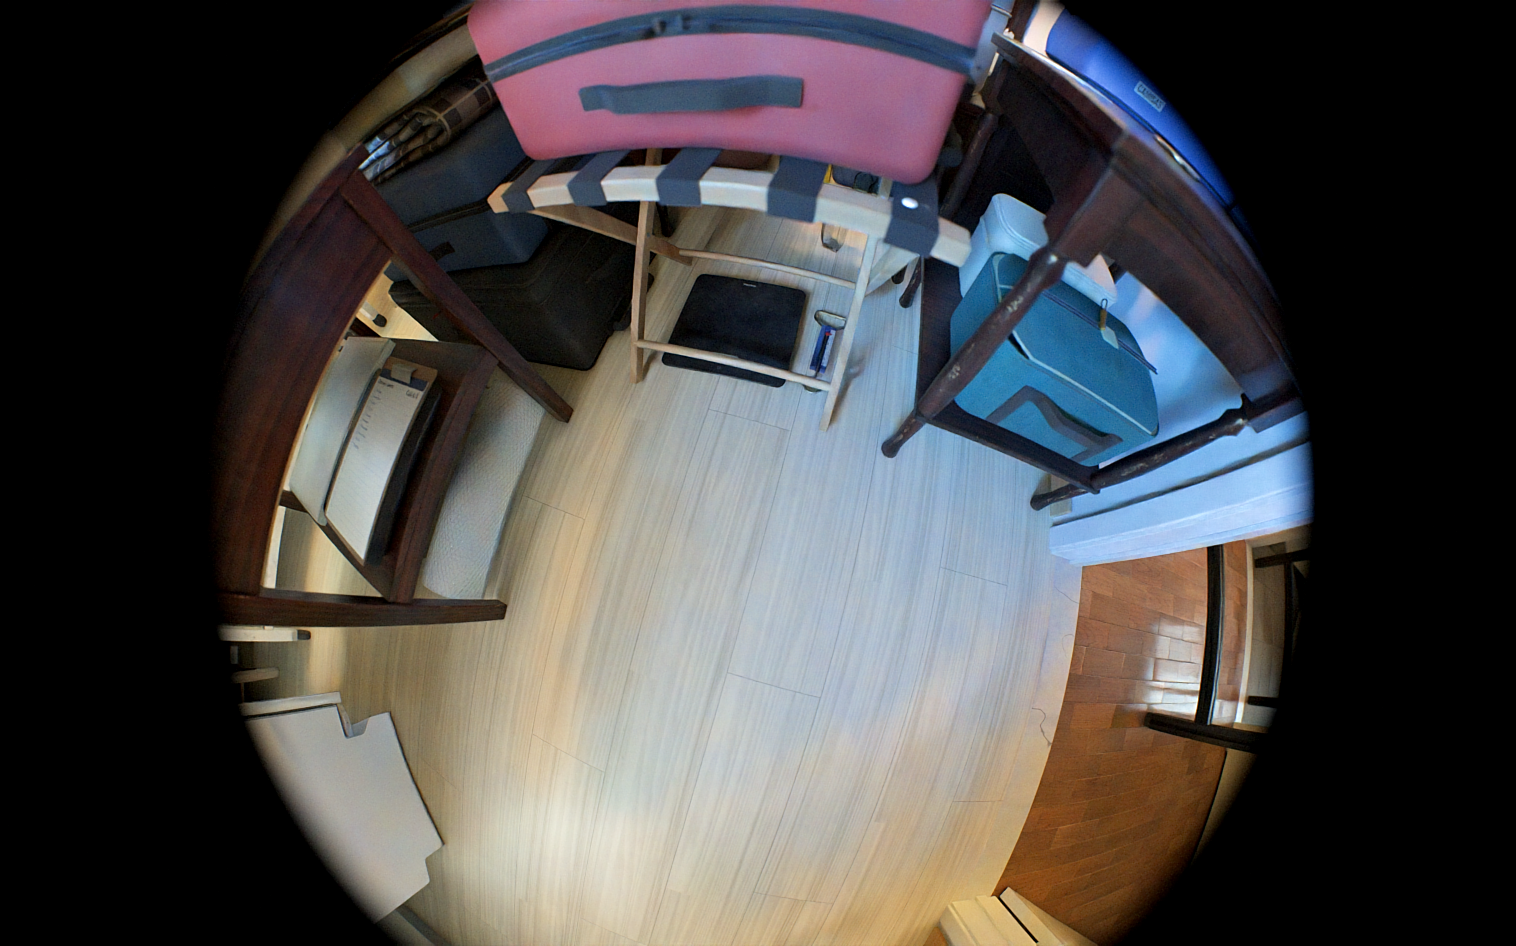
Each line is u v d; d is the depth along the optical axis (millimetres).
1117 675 577
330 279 159
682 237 880
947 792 542
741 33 139
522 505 690
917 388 537
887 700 599
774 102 192
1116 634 605
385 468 353
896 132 194
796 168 255
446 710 569
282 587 602
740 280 801
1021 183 480
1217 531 265
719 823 538
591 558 664
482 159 286
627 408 742
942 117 167
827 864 510
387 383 392
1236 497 207
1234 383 211
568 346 656
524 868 476
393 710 552
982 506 689
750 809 547
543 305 533
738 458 713
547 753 563
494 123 271
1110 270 429
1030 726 567
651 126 231
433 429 396
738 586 654
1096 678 581
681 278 835
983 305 404
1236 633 551
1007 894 429
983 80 295
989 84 264
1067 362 332
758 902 484
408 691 570
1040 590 642
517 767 549
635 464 711
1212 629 405
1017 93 213
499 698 587
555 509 688
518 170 356
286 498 356
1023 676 597
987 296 393
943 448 720
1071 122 139
